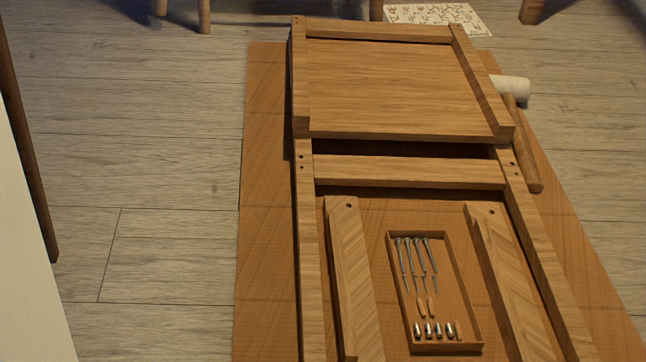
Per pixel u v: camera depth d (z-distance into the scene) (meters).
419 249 0.999
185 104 1.300
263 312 0.907
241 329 0.883
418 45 1.431
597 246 1.041
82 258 0.976
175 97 1.318
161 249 0.997
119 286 0.938
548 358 0.844
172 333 0.880
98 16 1.573
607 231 1.068
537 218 1.017
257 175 1.133
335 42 1.426
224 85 1.360
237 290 0.935
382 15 1.493
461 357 0.864
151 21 1.565
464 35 1.410
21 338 0.377
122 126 1.235
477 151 1.212
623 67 1.488
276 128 1.242
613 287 0.969
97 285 0.938
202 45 1.486
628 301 0.956
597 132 1.285
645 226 1.081
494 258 0.950
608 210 1.108
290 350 0.861
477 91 1.238
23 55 1.419
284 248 1.003
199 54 1.454
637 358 0.874
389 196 1.106
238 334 0.877
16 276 0.367
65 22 1.543
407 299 0.932
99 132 1.218
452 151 1.209
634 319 0.931
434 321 0.904
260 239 1.015
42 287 0.413
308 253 0.945
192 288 0.941
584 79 1.439
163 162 1.158
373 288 0.948
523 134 1.211
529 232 0.994
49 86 1.330
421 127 1.153
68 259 0.973
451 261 0.989
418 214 1.074
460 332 0.882
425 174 1.092
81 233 1.016
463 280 0.940
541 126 1.293
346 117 1.170
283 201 1.085
